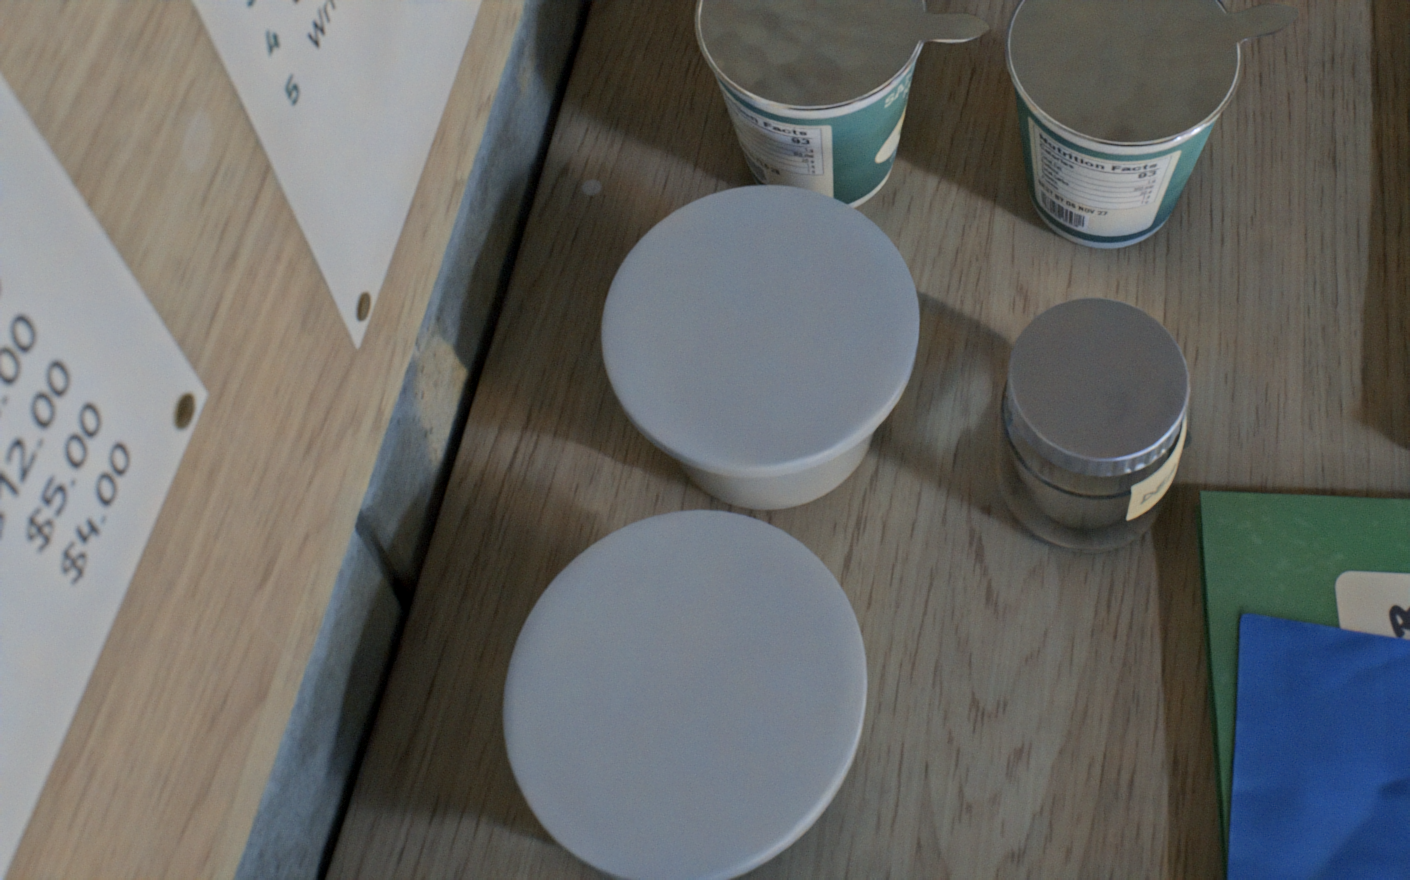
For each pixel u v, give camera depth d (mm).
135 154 417
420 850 703
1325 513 758
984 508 775
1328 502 760
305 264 516
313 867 700
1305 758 703
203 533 475
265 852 652
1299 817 692
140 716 455
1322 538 752
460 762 720
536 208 857
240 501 494
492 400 803
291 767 665
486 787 715
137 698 452
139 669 451
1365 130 881
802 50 777
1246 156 873
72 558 411
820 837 704
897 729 725
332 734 700
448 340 780
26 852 412
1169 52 776
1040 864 699
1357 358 814
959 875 697
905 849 701
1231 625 732
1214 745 720
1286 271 838
